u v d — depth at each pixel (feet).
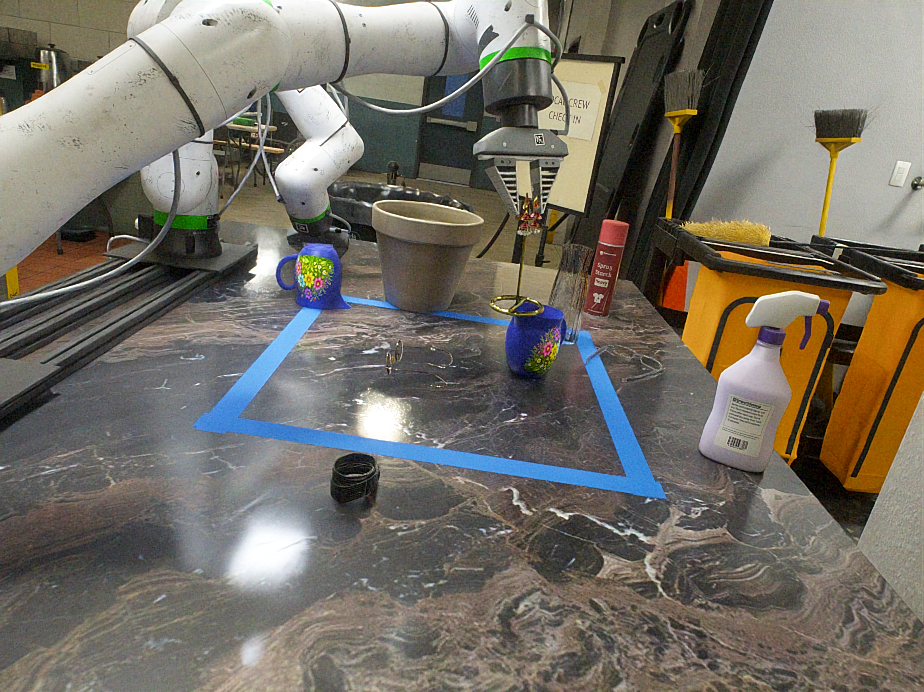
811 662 2.011
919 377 7.520
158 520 2.186
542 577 2.200
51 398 2.832
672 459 3.148
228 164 31.301
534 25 2.896
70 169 1.931
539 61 2.956
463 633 1.915
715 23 8.954
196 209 4.664
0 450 2.424
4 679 1.566
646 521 2.610
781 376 2.999
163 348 3.492
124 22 14.601
